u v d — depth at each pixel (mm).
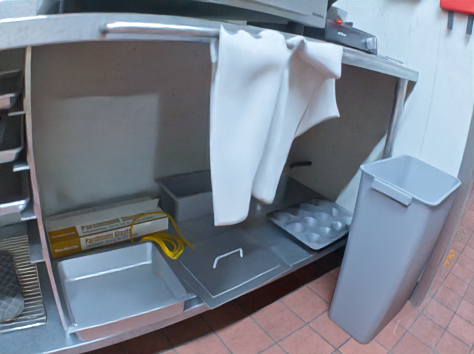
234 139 531
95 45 996
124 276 872
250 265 991
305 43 586
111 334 674
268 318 1091
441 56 950
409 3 1003
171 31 429
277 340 1000
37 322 648
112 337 681
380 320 928
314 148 1561
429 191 1070
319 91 705
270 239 1145
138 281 864
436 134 1034
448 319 1062
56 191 1095
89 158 1136
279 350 961
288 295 1210
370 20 1177
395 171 1096
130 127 1195
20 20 326
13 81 695
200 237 1108
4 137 573
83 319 699
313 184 1599
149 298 812
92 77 1035
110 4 580
